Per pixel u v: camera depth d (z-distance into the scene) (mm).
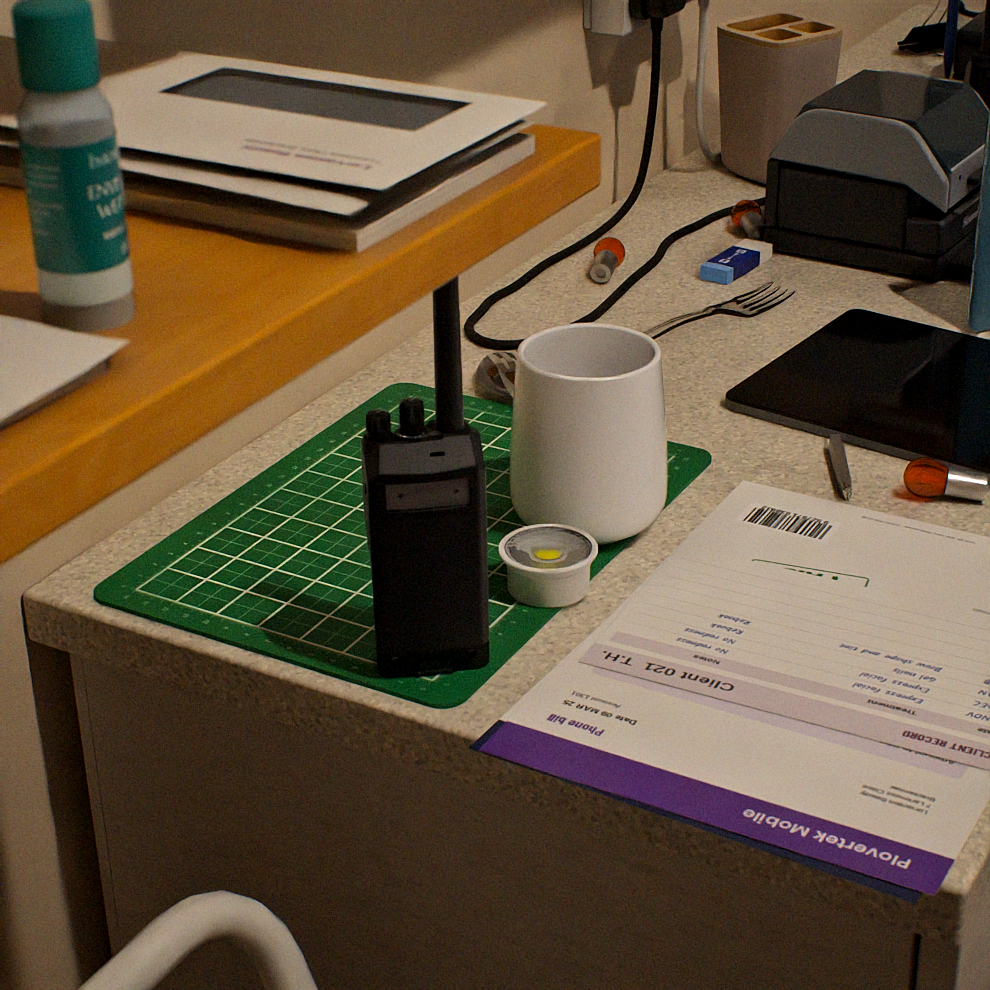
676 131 1594
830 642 935
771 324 1291
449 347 849
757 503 1064
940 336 1245
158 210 608
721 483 1088
